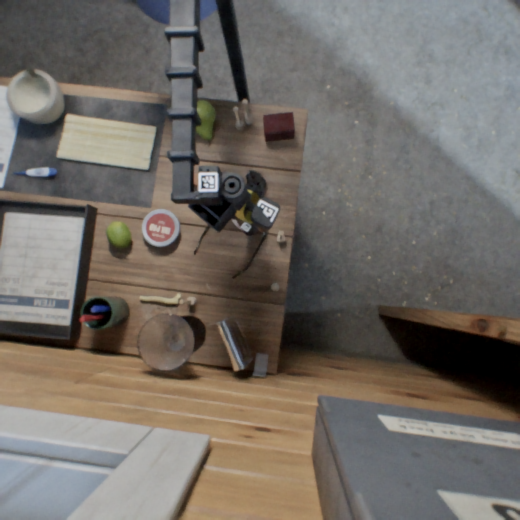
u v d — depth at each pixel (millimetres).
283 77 1870
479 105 1820
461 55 1848
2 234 1060
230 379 903
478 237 1759
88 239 1026
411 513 241
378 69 1856
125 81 1898
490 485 297
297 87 1862
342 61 1867
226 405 699
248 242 1037
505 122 1807
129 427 490
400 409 491
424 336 1724
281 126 1013
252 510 373
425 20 1872
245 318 1018
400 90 1842
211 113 1018
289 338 1745
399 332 1730
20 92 1056
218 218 719
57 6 1952
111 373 823
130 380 787
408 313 1322
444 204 1779
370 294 1751
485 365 1702
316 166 1820
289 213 1041
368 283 1756
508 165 1787
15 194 1075
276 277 1025
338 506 298
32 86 1067
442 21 1868
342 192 1803
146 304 1031
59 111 1058
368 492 261
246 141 1066
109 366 881
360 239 1778
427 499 262
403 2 1886
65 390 669
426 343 1720
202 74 1887
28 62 1927
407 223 1777
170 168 1066
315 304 1756
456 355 1711
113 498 331
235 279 1029
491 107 1817
